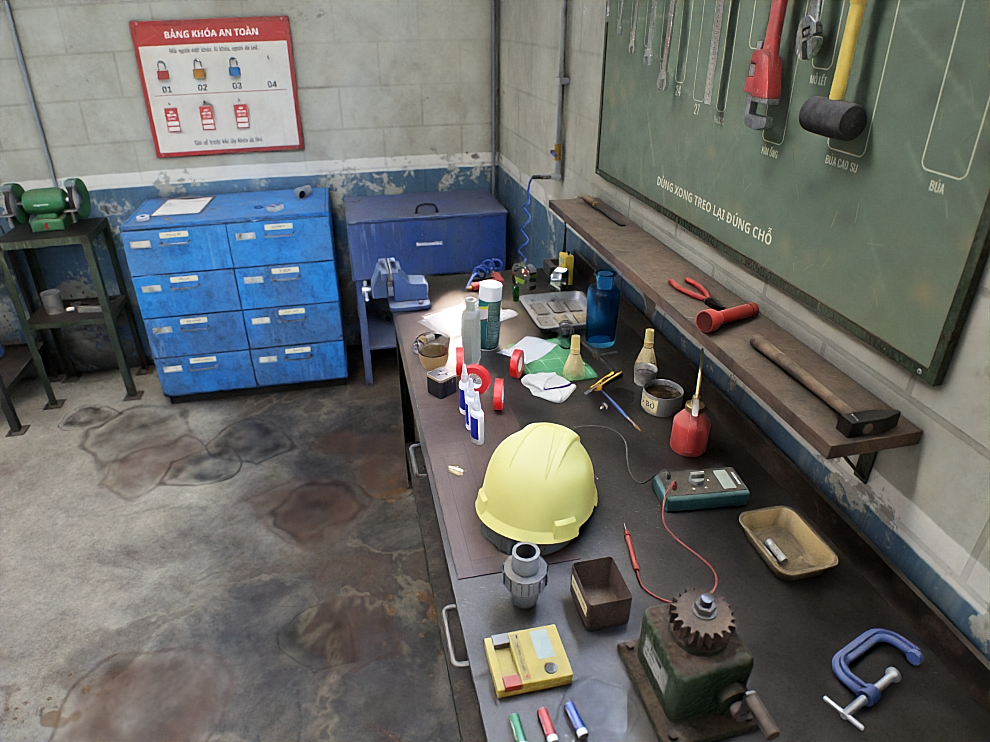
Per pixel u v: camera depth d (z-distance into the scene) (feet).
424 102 10.626
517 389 5.352
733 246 4.542
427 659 6.411
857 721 2.728
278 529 8.029
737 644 2.724
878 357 3.390
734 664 2.648
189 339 9.967
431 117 10.765
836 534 3.750
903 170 3.030
